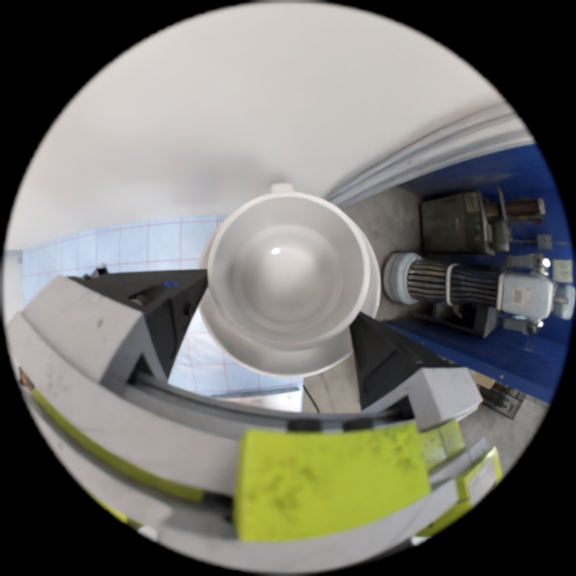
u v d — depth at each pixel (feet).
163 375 0.170
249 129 0.326
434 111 0.174
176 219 1.009
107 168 0.305
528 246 2.285
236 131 0.328
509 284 1.770
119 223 0.870
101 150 0.219
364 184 0.527
